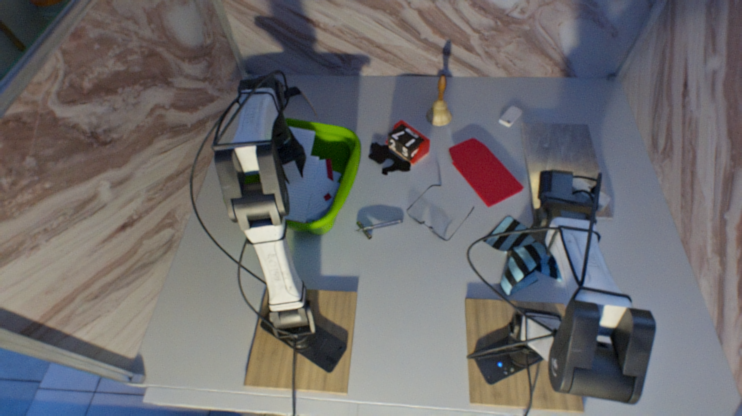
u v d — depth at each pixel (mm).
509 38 1222
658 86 1098
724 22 872
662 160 1069
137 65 868
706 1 929
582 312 468
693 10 971
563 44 1225
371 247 1018
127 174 850
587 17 1148
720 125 873
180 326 932
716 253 871
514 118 1222
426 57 1302
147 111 907
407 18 1193
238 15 1228
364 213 1075
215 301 961
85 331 753
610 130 1190
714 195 883
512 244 996
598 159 1133
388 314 922
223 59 1260
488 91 1308
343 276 979
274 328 788
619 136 1175
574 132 1172
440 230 1035
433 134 1218
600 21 1155
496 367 825
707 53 919
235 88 1354
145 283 922
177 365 884
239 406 835
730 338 825
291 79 1392
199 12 1110
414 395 827
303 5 1184
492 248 999
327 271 989
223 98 1270
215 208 1110
